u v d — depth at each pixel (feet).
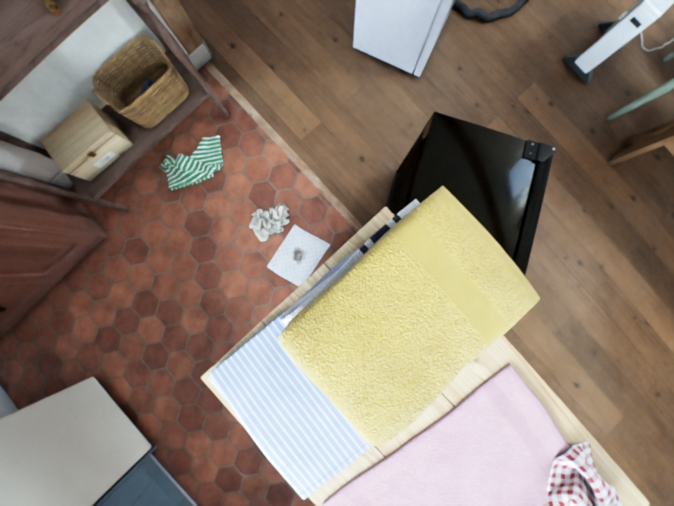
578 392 3.926
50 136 3.070
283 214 4.015
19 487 2.385
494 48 4.174
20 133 3.069
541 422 1.410
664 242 4.022
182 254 4.046
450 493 1.400
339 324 0.708
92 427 3.323
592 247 4.024
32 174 3.536
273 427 1.373
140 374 3.967
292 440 1.372
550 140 4.103
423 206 0.730
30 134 3.159
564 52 4.169
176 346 3.985
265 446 1.370
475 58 4.167
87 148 3.061
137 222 4.071
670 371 3.930
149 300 4.017
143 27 3.188
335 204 4.062
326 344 0.699
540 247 4.028
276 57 4.180
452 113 4.127
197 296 4.017
